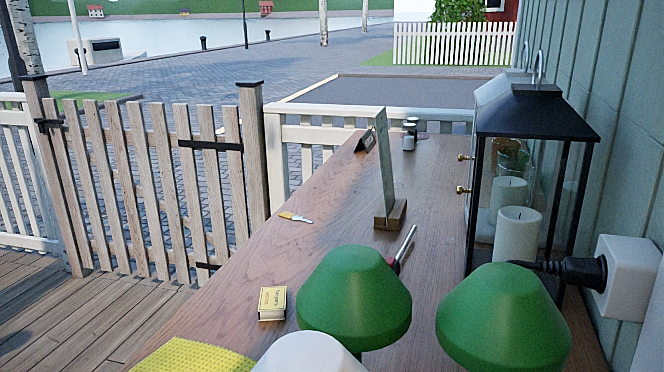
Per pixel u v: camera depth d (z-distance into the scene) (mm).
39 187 2349
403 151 1341
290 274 721
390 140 1458
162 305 2161
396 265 688
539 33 1332
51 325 2034
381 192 1041
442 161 1246
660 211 443
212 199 1973
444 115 1594
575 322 599
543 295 288
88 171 2119
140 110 1920
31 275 2432
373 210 947
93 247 2319
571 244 584
